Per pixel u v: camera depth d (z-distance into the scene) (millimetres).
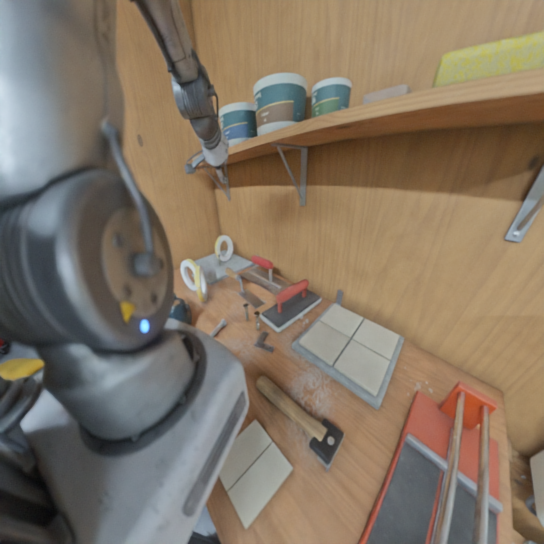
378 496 241
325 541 216
